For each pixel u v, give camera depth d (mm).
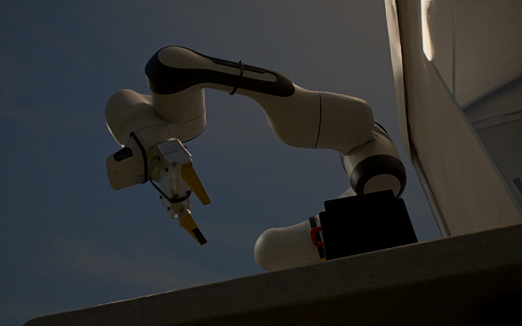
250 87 720
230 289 430
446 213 1736
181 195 681
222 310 416
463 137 1224
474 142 1133
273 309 402
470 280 369
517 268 358
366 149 802
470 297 391
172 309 435
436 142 1595
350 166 817
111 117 745
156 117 752
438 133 1531
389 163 762
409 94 1920
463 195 1392
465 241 385
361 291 385
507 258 363
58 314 480
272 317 410
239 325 421
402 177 767
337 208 601
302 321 418
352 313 408
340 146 795
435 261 381
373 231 557
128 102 748
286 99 738
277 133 781
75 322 464
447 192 1627
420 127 1846
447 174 1558
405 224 552
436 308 405
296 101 748
